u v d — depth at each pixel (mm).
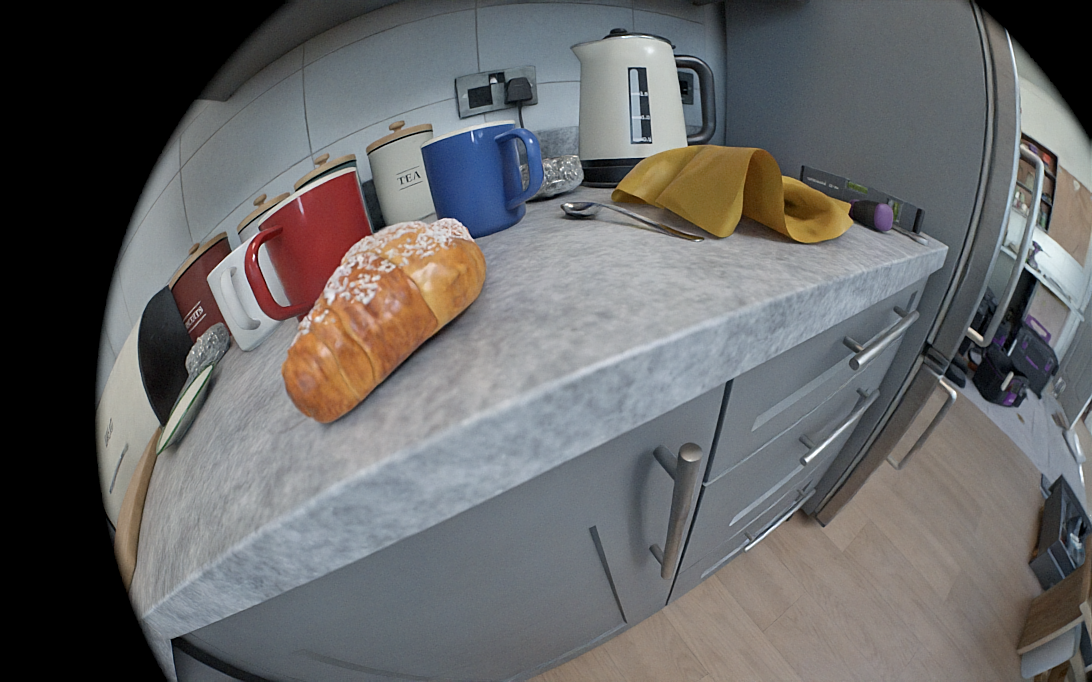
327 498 73
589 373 106
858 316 258
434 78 289
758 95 465
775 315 143
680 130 330
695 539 391
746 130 552
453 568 161
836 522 953
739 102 513
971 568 702
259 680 93
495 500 146
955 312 367
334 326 76
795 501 775
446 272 103
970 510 866
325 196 109
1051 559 443
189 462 73
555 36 324
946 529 843
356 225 142
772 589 831
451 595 191
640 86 270
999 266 1656
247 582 58
